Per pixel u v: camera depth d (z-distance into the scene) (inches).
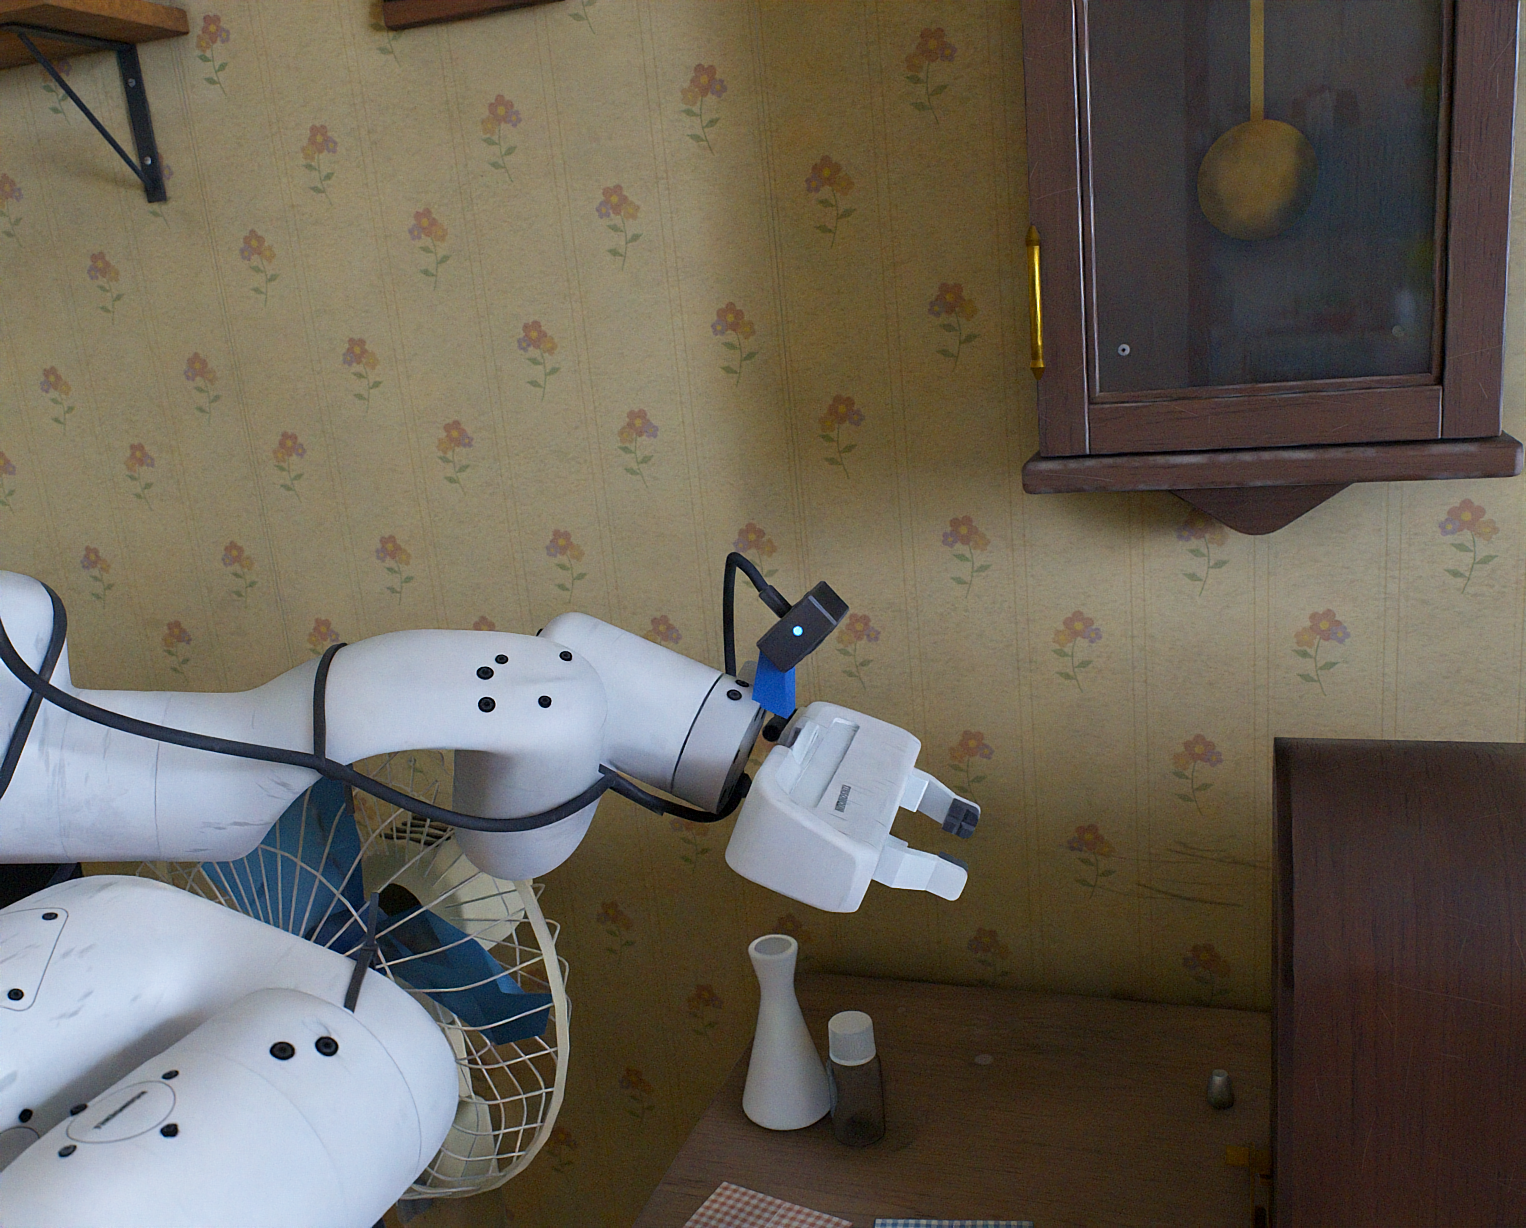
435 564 46.95
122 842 24.61
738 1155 36.37
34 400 50.80
